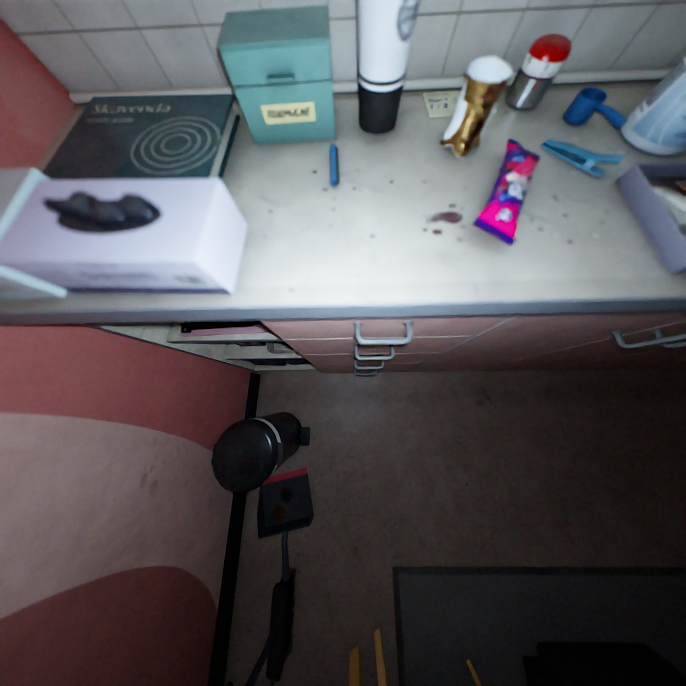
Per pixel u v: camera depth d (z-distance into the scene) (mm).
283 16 254
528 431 1004
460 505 920
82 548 385
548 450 977
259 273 253
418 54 329
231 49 238
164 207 206
